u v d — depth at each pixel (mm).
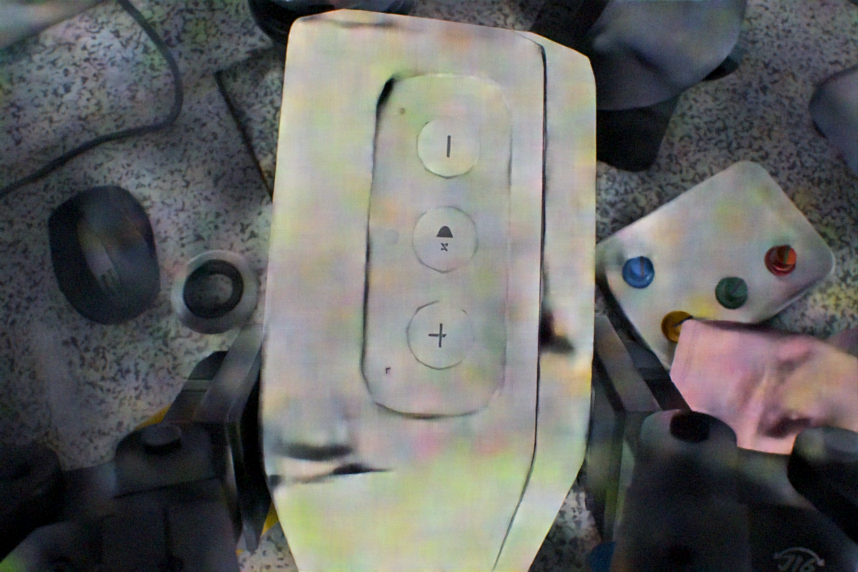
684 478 82
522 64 115
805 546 85
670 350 462
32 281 489
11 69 453
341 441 105
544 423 108
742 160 517
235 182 516
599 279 465
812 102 507
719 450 87
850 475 81
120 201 480
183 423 95
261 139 529
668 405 108
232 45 536
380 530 128
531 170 113
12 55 453
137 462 87
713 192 502
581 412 110
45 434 450
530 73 115
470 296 111
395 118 114
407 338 109
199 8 491
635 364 121
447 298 111
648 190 509
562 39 376
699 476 82
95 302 461
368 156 111
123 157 526
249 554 422
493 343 110
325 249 108
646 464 85
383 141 113
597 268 481
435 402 108
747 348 439
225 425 98
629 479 97
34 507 81
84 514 85
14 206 513
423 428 107
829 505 80
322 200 109
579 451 109
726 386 444
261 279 488
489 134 114
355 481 111
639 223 481
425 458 107
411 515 123
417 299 110
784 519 85
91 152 529
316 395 106
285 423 105
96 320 465
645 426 93
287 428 105
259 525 108
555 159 114
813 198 505
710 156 519
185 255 495
